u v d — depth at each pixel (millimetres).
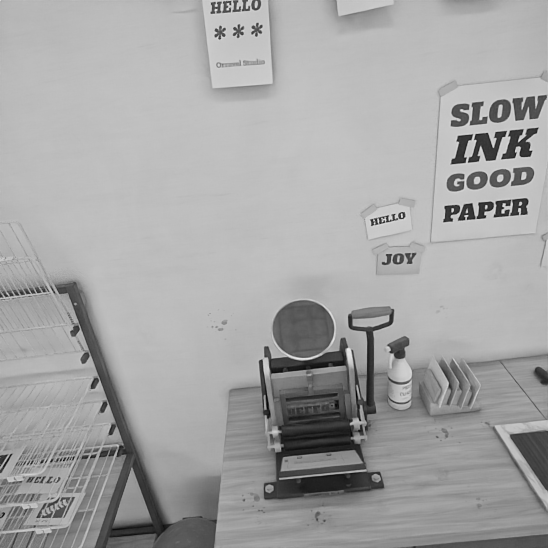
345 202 1231
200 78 1092
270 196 1222
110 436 1600
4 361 1454
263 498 1114
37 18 1035
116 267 1311
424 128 1147
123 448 1556
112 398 1467
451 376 1266
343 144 1163
